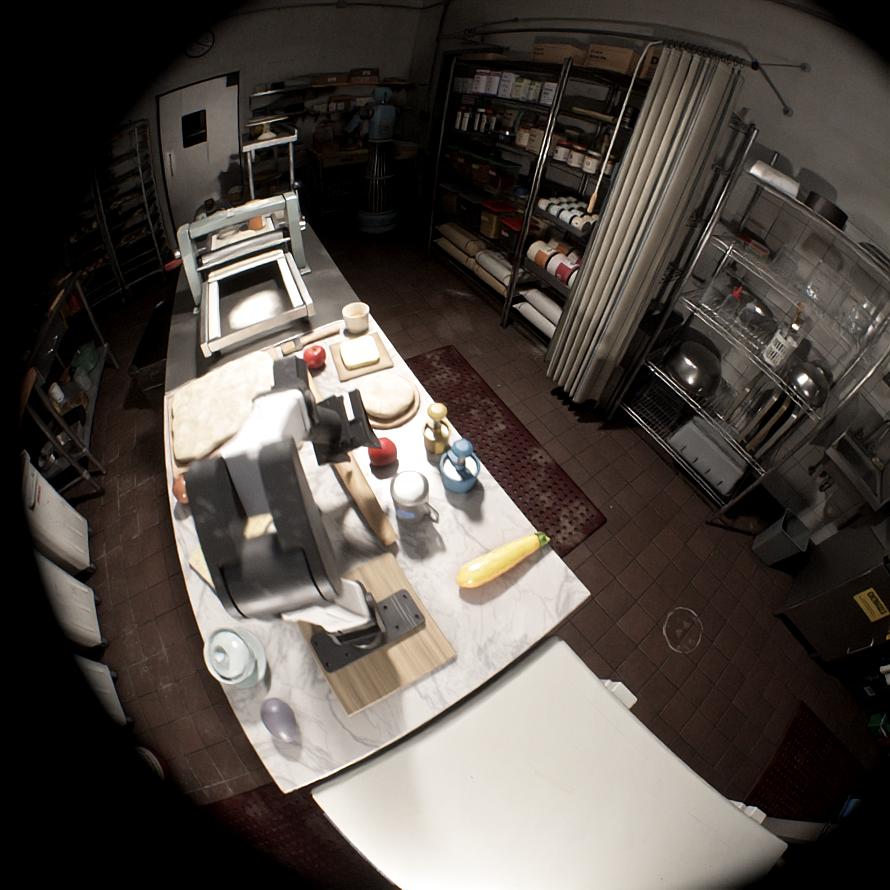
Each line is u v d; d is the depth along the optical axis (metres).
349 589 0.365
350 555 0.577
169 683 0.687
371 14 1.859
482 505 0.709
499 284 2.524
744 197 1.395
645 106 0.967
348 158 2.767
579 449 2.032
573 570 1.562
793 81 0.836
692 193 1.092
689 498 1.977
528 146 1.726
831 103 0.767
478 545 0.653
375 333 0.959
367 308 0.945
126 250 1.835
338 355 0.873
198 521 0.166
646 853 0.299
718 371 1.696
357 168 3.425
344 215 3.562
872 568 0.989
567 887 0.244
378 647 0.467
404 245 3.219
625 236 1.336
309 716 0.373
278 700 0.348
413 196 3.647
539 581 0.632
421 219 3.754
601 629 1.399
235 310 0.907
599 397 1.926
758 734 1.081
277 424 0.263
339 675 0.429
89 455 0.934
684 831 0.331
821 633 1.255
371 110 2.276
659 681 1.266
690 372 1.690
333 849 0.498
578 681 0.547
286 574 0.190
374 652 0.472
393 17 2.026
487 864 0.273
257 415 0.281
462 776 0.393
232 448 0.210
